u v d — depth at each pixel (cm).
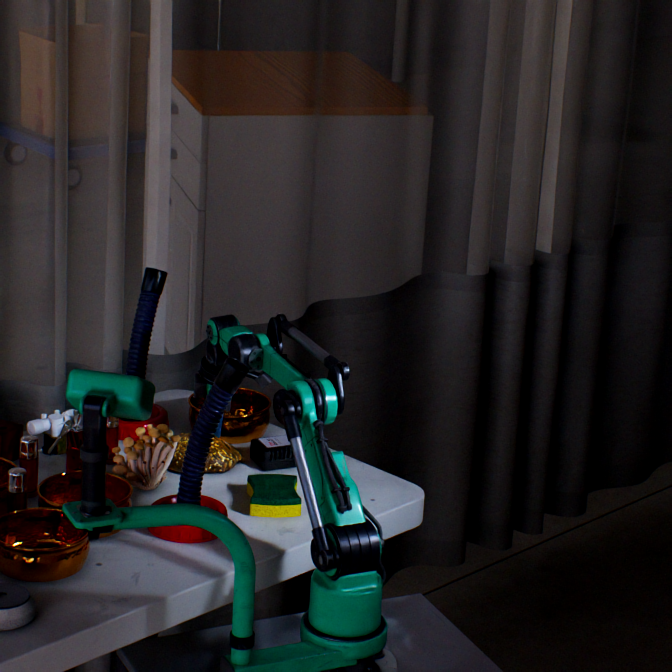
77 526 219.6
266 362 260.9
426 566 417.8
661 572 422.2
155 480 266.5
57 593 235.5
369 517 242.5
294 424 239.4
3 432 270.6
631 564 425.1
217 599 242.9
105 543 249.6
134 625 232.9
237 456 276.7
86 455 219.1
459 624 392.9
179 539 250.9
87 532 241.0
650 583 416.6
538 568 420.2
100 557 245.6
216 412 249.0
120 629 231.3
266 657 236.1
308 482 236.9
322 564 233.8
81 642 227.0
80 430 267.3
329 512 239.3
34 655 221.9
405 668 253.6
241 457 277.6
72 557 238.5
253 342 261.8
